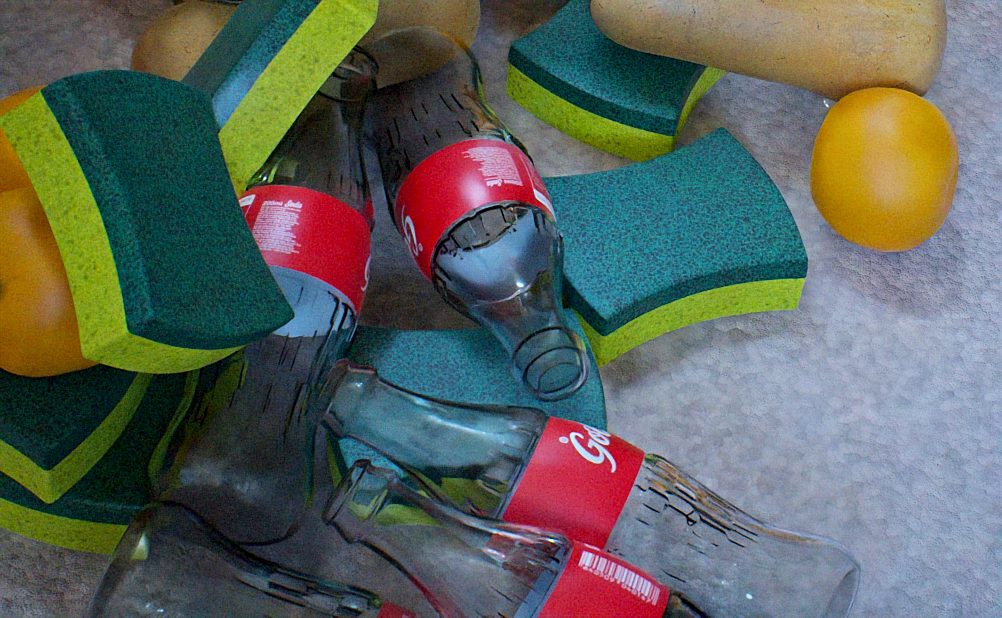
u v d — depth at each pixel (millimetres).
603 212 938
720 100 1024
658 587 781
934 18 978
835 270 969
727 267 928
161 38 935
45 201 783
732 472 899
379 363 879
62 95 776
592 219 935
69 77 779
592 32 1002
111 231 771
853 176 943
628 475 812
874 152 941
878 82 976
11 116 783
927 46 976
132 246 767
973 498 904
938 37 979
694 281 924
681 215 942
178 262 779
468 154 900
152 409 854
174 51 931
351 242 862
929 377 939
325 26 864
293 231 851
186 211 795
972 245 986
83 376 827
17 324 791
